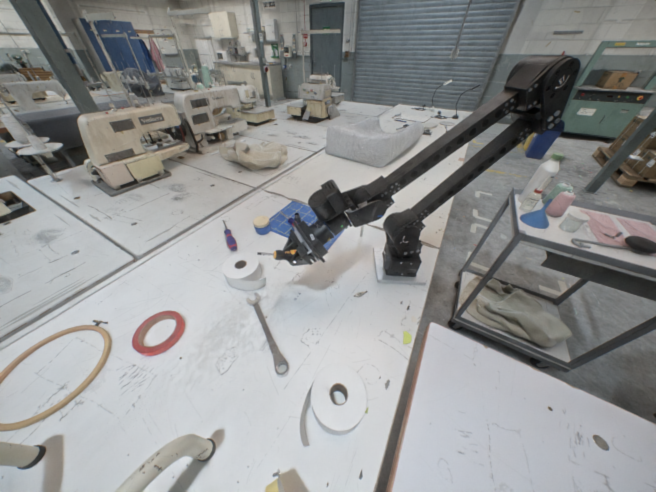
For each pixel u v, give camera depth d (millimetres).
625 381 1159
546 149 3316
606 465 382
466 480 368
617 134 3881
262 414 431
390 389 463
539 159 3426
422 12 4660
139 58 6689
